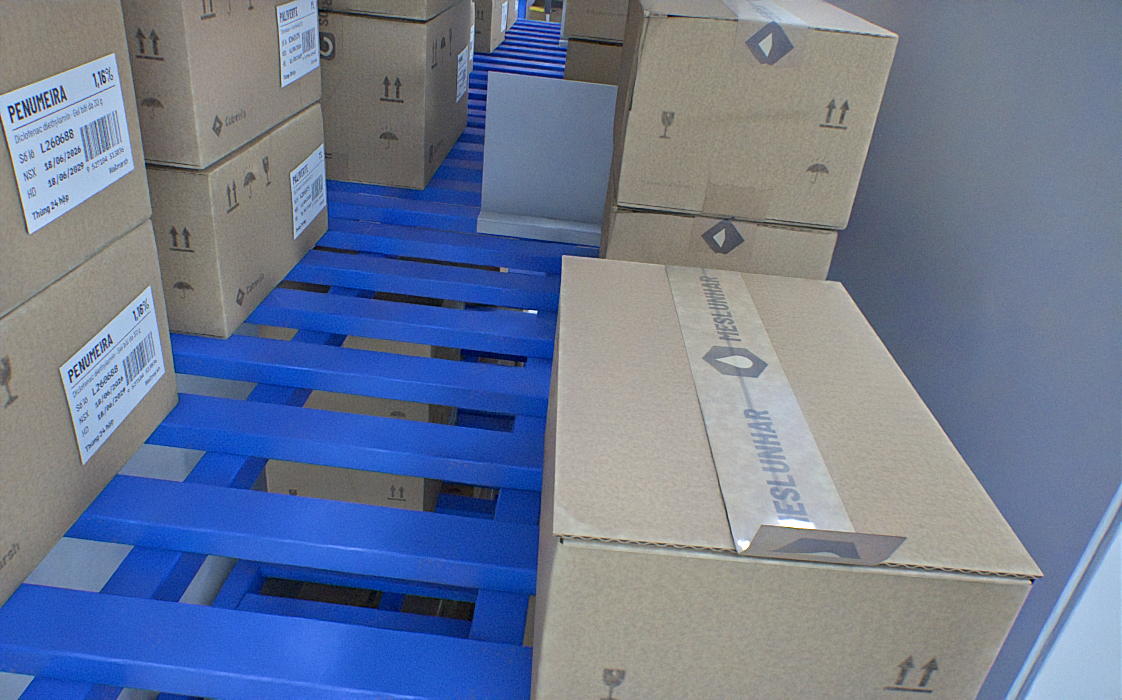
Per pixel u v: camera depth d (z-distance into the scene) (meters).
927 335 0.712
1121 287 0.467
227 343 0.652
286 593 1.680
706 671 0.321
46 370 0.417
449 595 1.245
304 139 0.767
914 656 0.315
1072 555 0.483
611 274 0.496
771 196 0.595
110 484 0.494
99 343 0.460
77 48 0.409
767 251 0.618
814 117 0.567
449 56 1.071
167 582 0.464
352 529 0.480
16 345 0.392
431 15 0.942
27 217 0.385
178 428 0.553
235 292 0.658
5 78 0.361
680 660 0.319
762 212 0.601
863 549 0.272
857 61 0.548
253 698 0.393
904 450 0.357
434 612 1.382
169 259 0.624
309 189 0.792
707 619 0.308
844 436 0.362
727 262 0.625
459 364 0.658
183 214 0.606
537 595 0.409
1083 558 0.475
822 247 0.613
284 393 0.634
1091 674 0.509
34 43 0.377
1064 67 0.550
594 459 0.330
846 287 0.938
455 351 1.389
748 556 0.293
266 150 0.687
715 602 0.304
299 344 0.661
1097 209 0.497
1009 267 0.591
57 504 0.440
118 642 0.396
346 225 0.895
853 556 0.276
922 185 0.759
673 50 0.555
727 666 0.320
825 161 0.581
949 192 0.702
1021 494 0.543
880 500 0.324
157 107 0.568
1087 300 0.497
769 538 0.270
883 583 0.298
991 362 0.600
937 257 0.710
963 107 0.694
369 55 0.945
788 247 0.616
